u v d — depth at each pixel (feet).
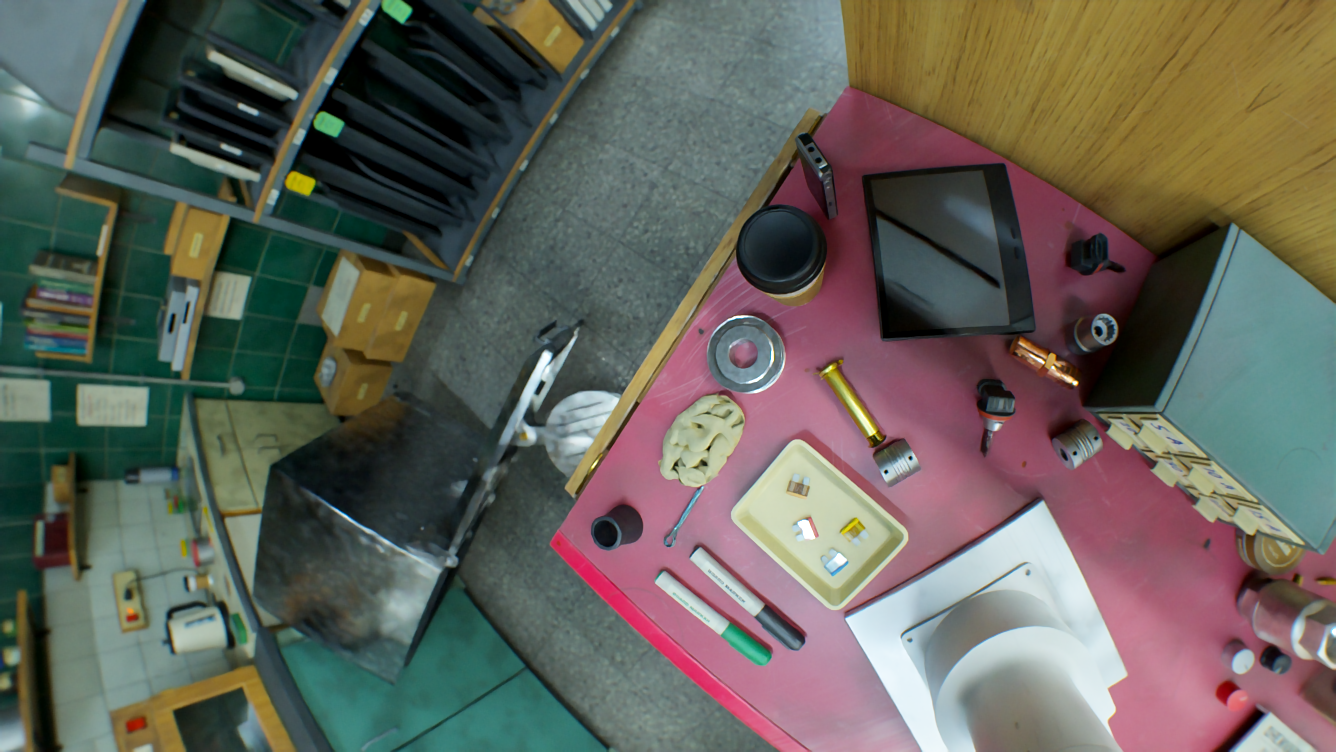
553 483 4.934
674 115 4.722
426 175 4.792
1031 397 0.992
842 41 3.979
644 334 4.622
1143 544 0.805
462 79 5.287
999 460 1.015
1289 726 0.485
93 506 3.404
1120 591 0.816
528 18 4.344
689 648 1.315
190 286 3.599
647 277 4.667
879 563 1.058
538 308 5.232
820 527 1.189
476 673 4.246
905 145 1.176
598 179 5.057
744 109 4.381
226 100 2.390
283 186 4.414
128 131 2.562
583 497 1.520
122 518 3.665
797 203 1.304
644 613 1.391
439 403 5.852
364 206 4.642
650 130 4.832
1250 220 0.517
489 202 5.481
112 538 3.373
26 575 2.234
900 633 1.041
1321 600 0.425
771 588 1.235
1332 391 0.411
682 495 1.375
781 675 1.188
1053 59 0.647
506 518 5.189
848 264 1.230
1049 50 0.636
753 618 1.245
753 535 1.197
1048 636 0.700
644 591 1.397
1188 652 0.686
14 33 1.098
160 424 4.346
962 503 1.045
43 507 2.817
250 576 3.534
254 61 2.487
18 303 2.269
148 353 3.865
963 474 1.053
